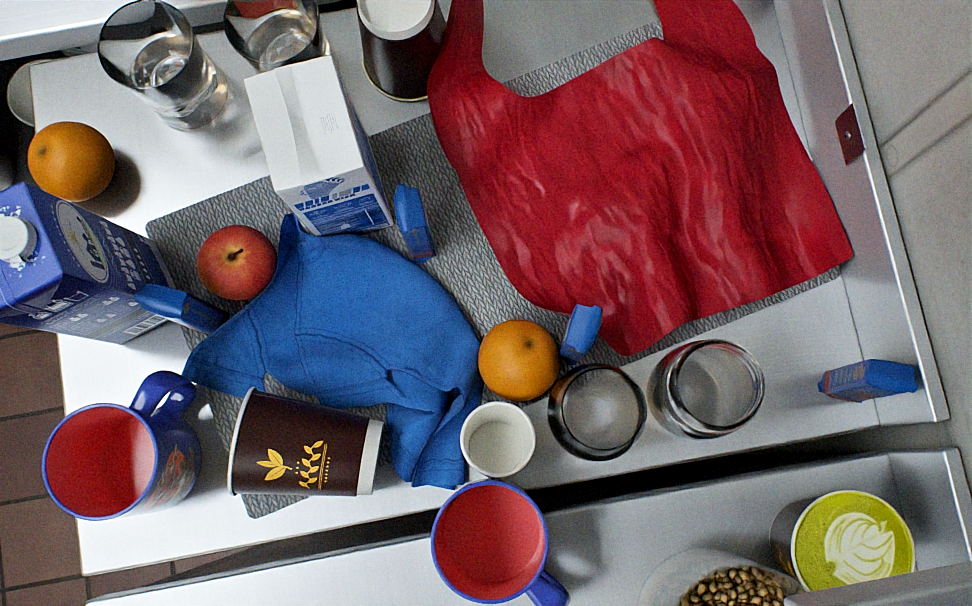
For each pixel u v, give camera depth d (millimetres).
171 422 765
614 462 795
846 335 810
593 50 857
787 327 812
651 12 866
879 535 674
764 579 714
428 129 847
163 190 846
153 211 842
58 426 710
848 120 743
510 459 786
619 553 782
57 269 623
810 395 802
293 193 670
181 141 853
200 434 807
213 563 1044
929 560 750
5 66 1599
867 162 734
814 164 837
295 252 823
